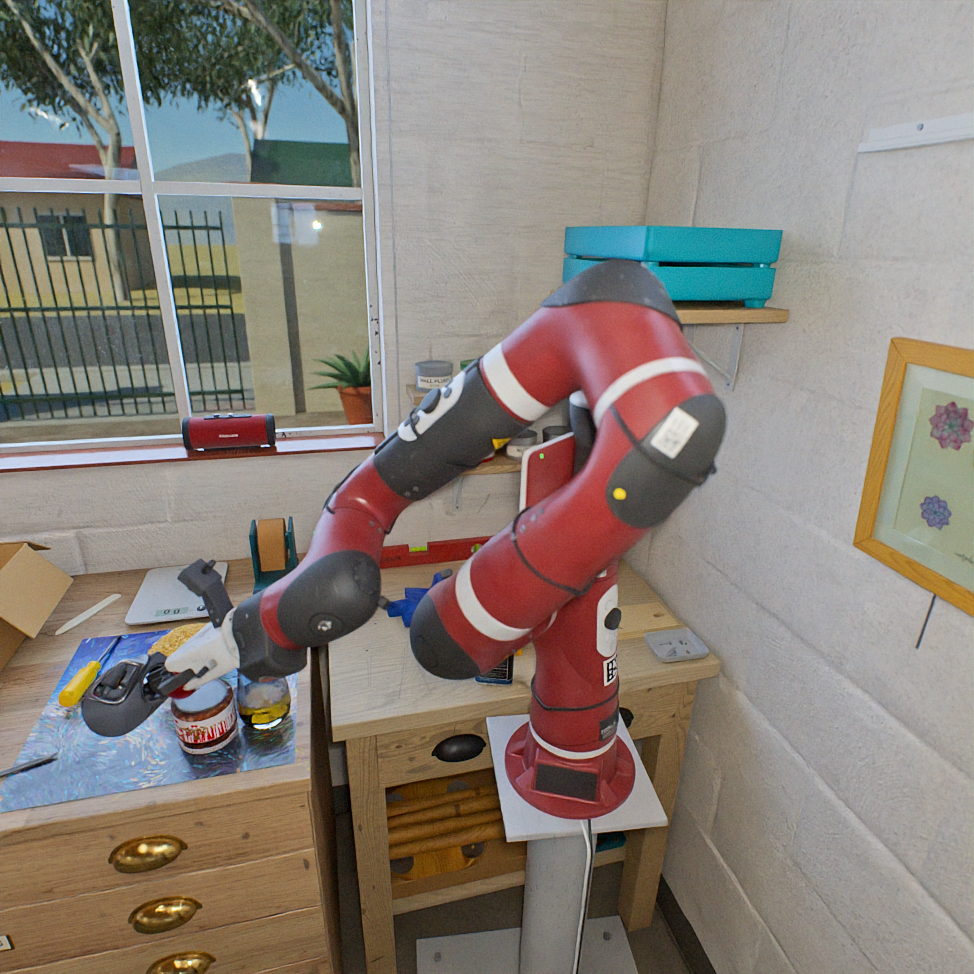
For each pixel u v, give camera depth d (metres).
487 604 0.652
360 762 1.130
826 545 0.965
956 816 0.786
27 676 1.066
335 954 1.219
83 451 1.373
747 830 1.221
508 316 1.430
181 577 0.733
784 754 1.098
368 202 1.354
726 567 1.222
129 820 0.832
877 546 0.836
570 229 1.187
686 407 0.486
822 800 1.014
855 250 0.871
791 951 1.117
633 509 0.525
